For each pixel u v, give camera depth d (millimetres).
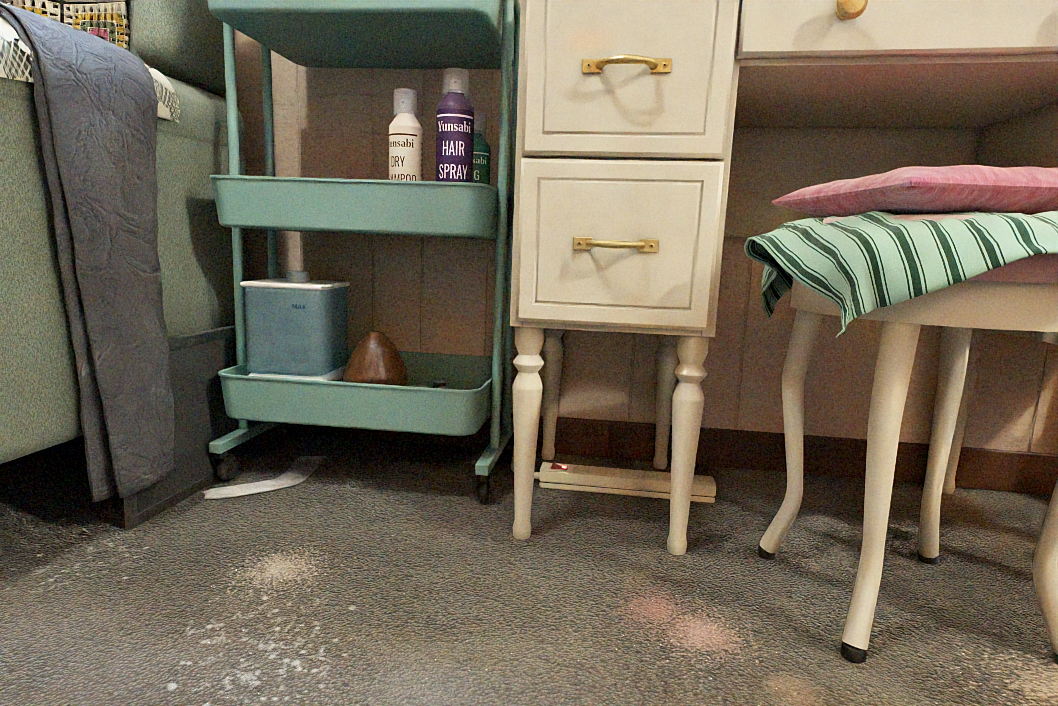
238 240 1091
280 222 984
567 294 831
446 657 655
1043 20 717
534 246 828
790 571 862
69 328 830
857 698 622
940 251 574
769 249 695
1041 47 722
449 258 1287
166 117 967
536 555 877
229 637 677
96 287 827
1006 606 802
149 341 902
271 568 818
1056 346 1162
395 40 1046
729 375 1247
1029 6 716
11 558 826
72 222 793
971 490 1200
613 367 1275
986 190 598
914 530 1011
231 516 965
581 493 1104
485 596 770
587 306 832
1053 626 691
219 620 706
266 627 696
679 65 772
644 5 767
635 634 707
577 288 829
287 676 620
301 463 1187
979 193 599
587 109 794
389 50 1102
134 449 878
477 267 1282
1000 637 736
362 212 963
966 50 732
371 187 952
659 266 810
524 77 802
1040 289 592
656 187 796
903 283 583
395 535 921
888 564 895
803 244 668
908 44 737
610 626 720
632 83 782
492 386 1069
